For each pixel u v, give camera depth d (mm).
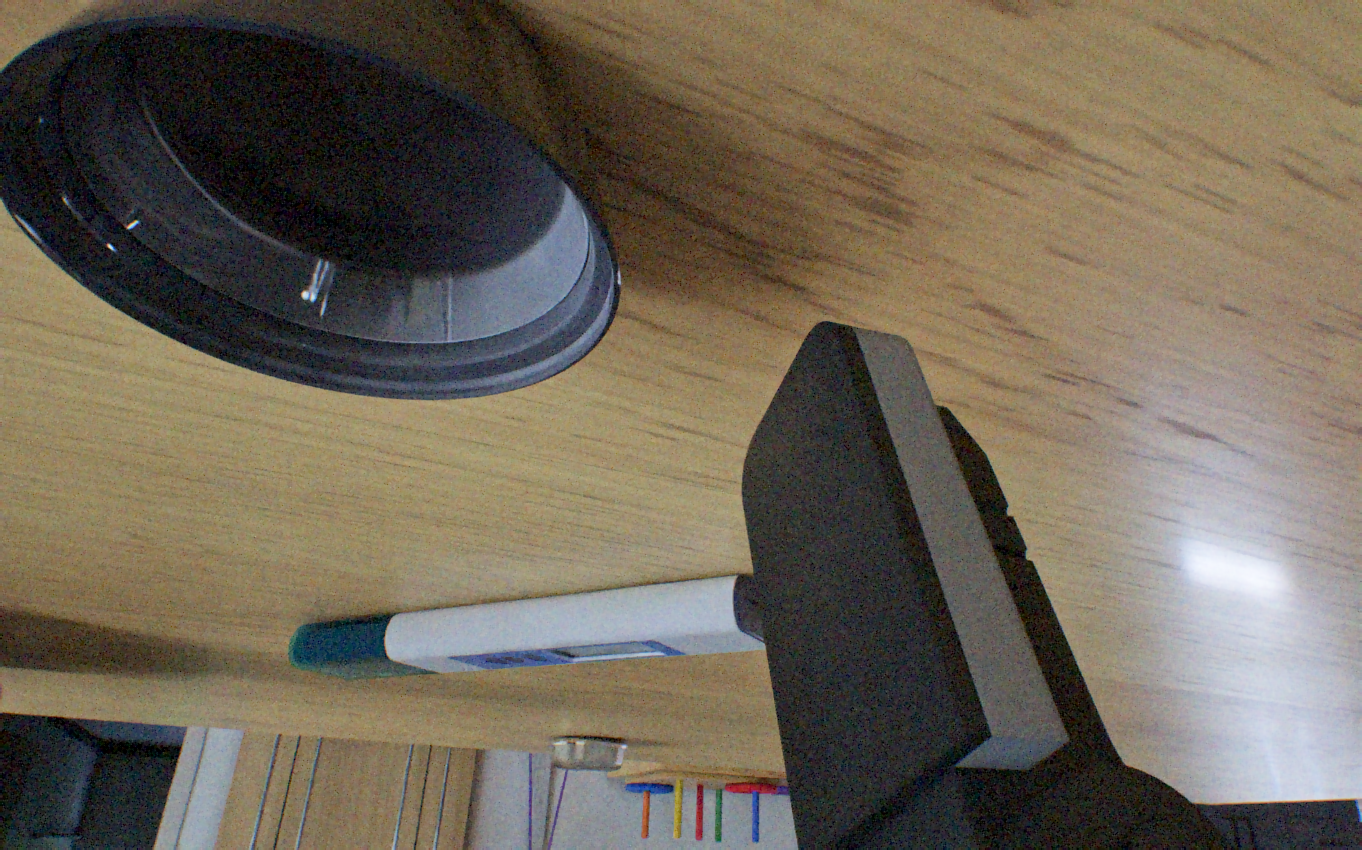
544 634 226
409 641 246
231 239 89
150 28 69
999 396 127
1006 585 54
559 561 206
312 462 157
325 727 526
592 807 2602
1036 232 94
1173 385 122
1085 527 174
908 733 50
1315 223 91
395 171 83
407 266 96
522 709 429
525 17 72
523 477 160
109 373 130
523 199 86
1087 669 299
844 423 65
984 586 53
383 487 167
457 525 186
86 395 136
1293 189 86
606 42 73
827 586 63
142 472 165
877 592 56
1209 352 114
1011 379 122
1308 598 214
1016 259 98
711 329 113
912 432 62
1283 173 84
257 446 152
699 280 103
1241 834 2904
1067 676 56
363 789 2342
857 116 80
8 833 6161
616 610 218
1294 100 76
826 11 70
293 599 248
